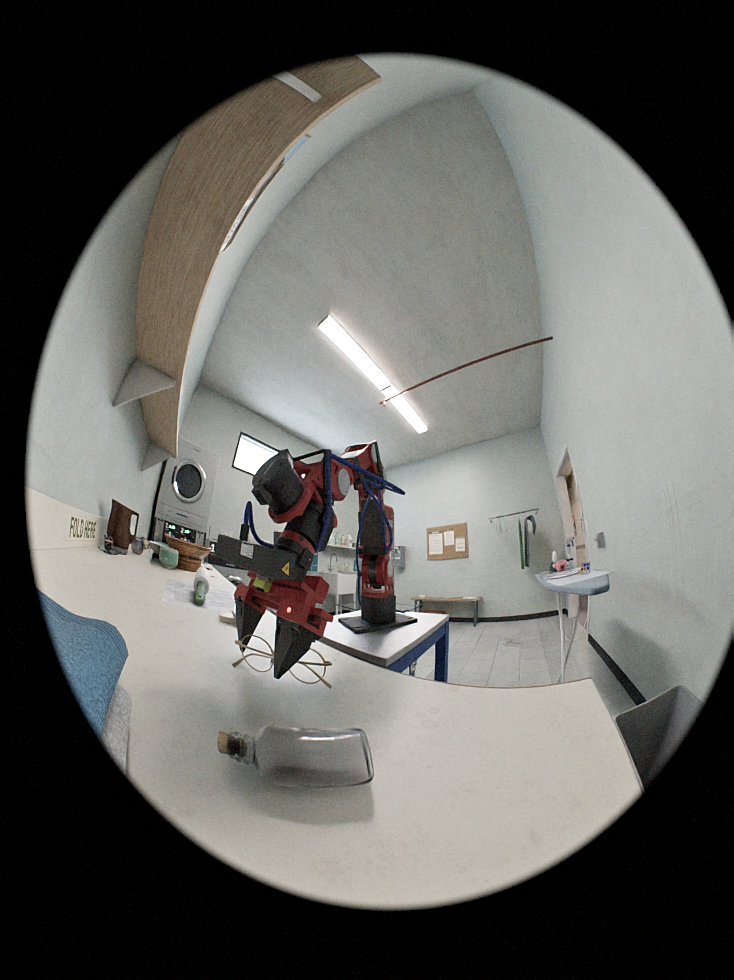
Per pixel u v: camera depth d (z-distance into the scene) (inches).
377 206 36.16
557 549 109.29
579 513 199.69
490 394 113.77
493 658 68.98
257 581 8.46
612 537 40.15
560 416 81.40
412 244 48.14
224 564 72.77
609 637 32.93
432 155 19.70
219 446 101.05
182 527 58.13
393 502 198.69
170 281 7.18
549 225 23.04
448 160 20.40
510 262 47.15
